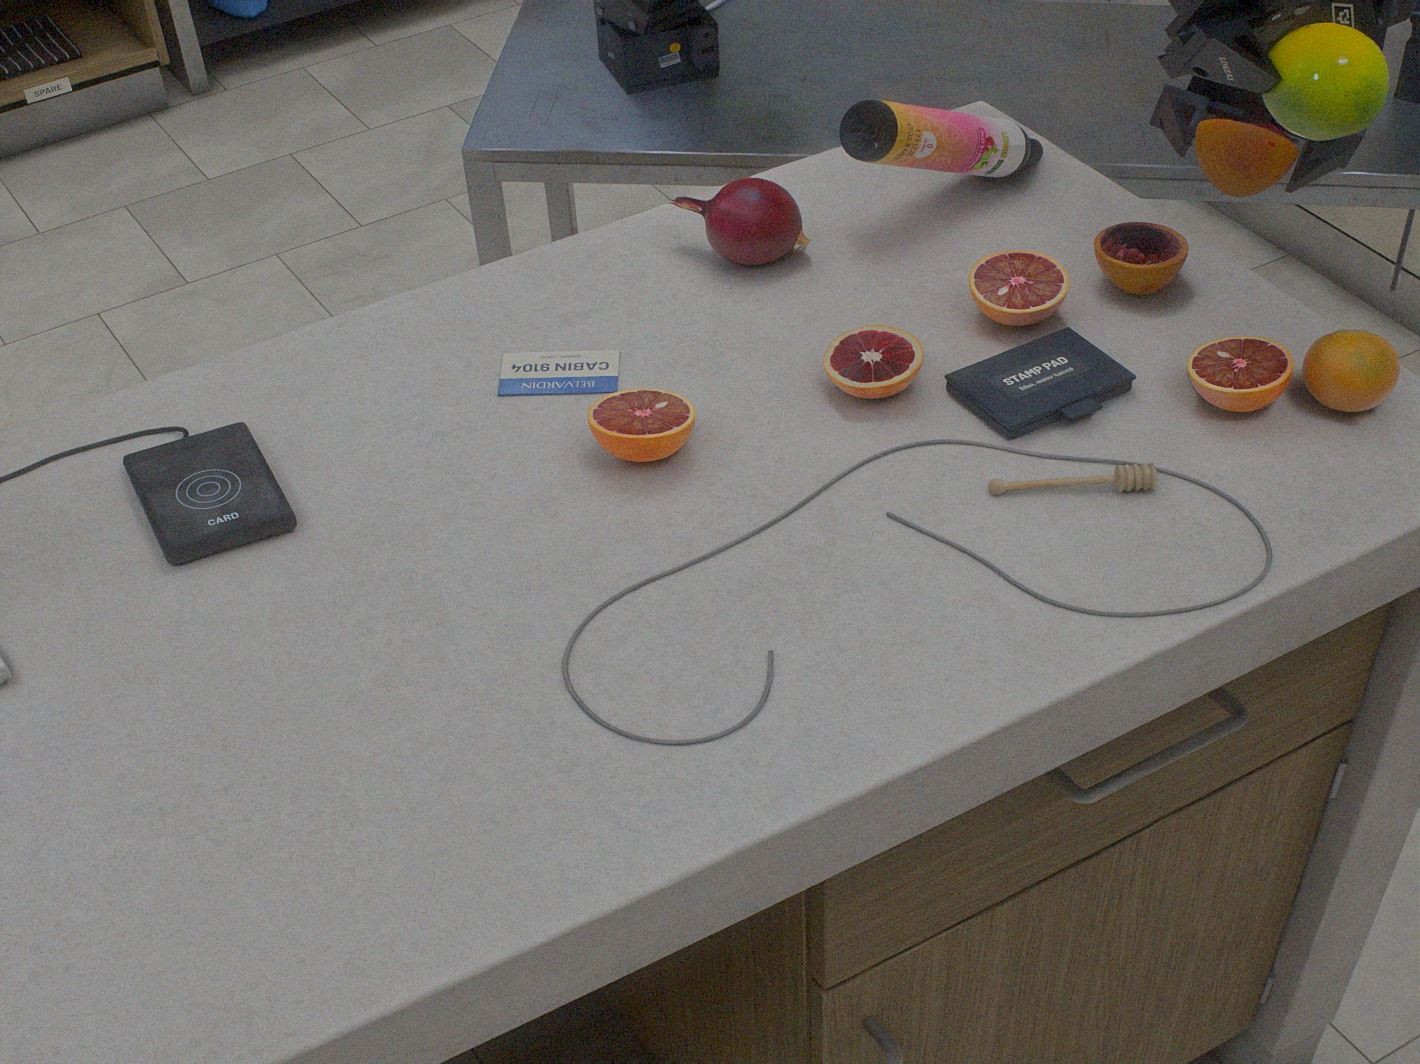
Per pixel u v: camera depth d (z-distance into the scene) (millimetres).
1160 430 1389
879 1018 1442
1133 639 1236
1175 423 1394
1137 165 1811
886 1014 1443
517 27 2067
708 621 1265
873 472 1368
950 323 1495
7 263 3229
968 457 1376
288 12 3619
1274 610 1272
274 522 1332
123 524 1362
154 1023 1051
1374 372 1350
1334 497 1328
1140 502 1333
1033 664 1224
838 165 1673
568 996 1134
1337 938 1758
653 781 1166
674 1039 1795
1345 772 1584
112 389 2951
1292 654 1399
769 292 1536
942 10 2056
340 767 1185
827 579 1289
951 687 1212
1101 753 1344
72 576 1324
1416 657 1444
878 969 1388
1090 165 1817
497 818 1150
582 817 1148
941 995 1471
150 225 3294
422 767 1182
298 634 1273
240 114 3564
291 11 3621
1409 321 2913
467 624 1273
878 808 1174
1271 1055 1901
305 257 3196
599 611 1276
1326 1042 2010
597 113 1921
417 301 1548
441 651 1255
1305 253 3048
